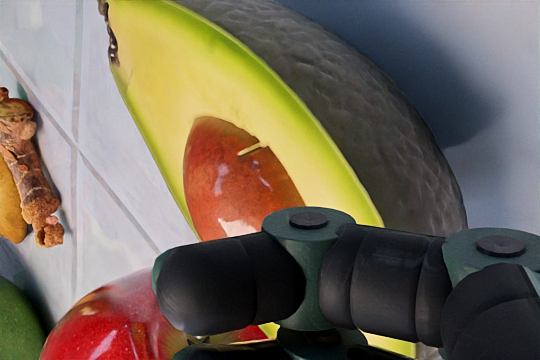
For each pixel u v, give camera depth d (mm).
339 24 198
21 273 525
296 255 108
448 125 182
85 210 388
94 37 310
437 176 158
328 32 172
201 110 184
